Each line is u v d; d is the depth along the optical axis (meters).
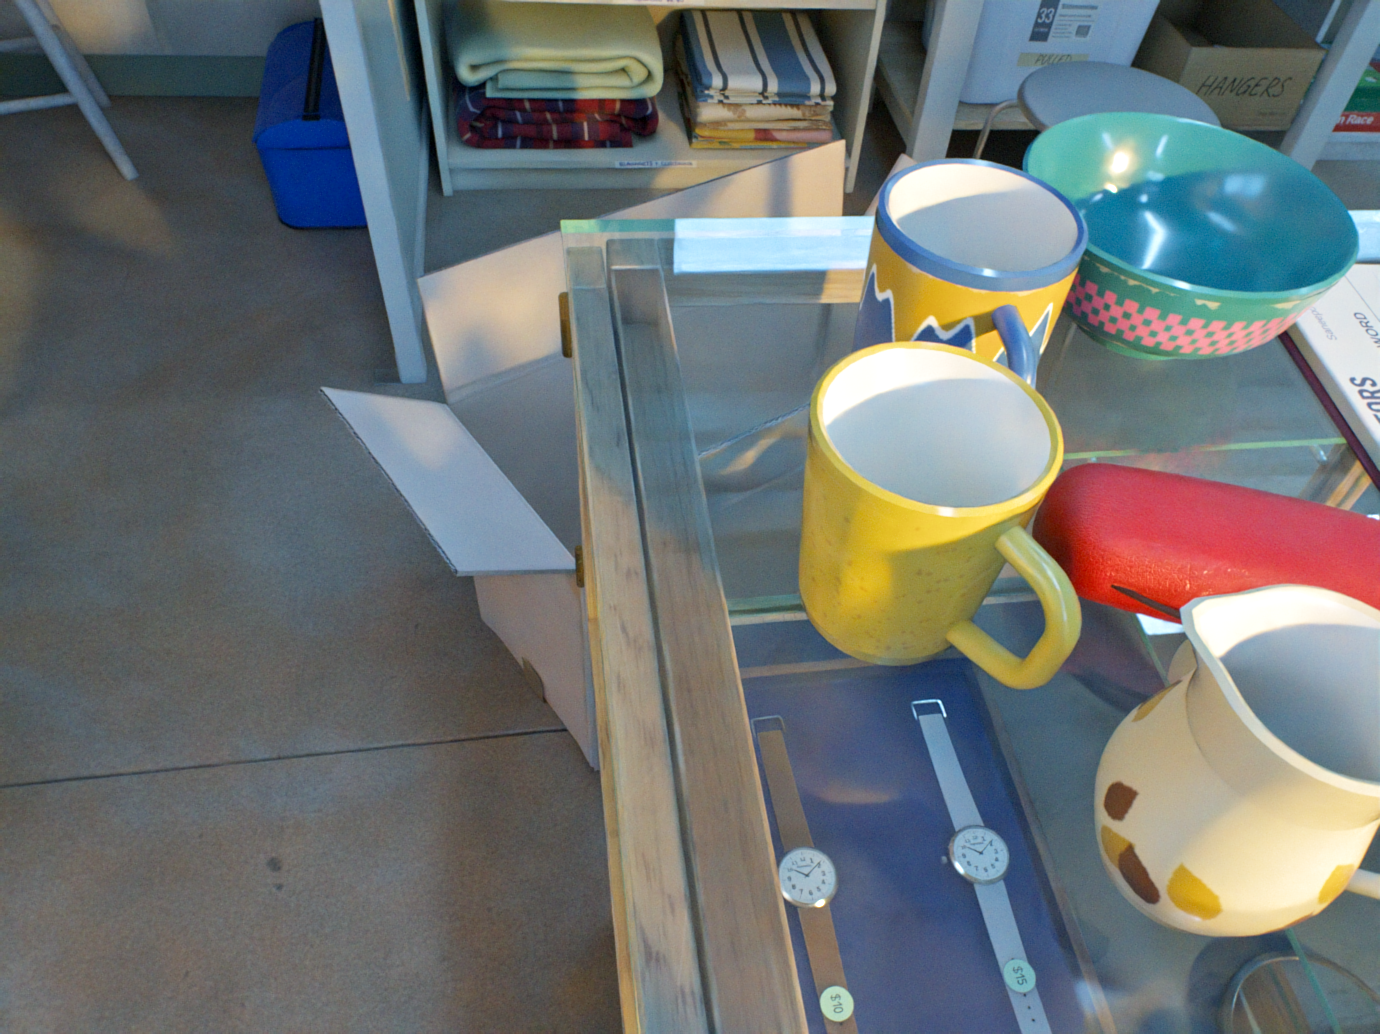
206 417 1.683
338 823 1.272
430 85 1.969
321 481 1.619
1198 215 0.528
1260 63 2.093
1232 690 0.252
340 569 1.515
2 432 1.622
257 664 1.402
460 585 1.517
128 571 1.478
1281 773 0.246
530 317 1.178
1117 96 1.719
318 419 1.704
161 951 1.159
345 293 1.915
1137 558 0.364
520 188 2.184
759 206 1.303
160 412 1.680
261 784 1.295
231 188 2.091
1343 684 0.286
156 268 1.909
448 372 1.149
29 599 1.433
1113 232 0.532
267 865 1.231
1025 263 0.436
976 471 0.365
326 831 1.264
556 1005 1.162
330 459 1.650
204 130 2.215
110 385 1.708
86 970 1.140
